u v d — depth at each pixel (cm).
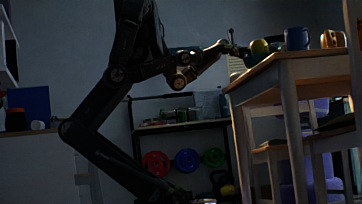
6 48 441.6
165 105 593.4
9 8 433.5
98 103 252.5
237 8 621.3
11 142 358.1
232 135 600.0
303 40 214.6
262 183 597.7
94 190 406.1
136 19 239.4
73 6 593.1
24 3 585.2
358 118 178.1
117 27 240.4
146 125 538.5
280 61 207.9
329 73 211.0
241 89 261.1
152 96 570.7
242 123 275.5
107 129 580.4
